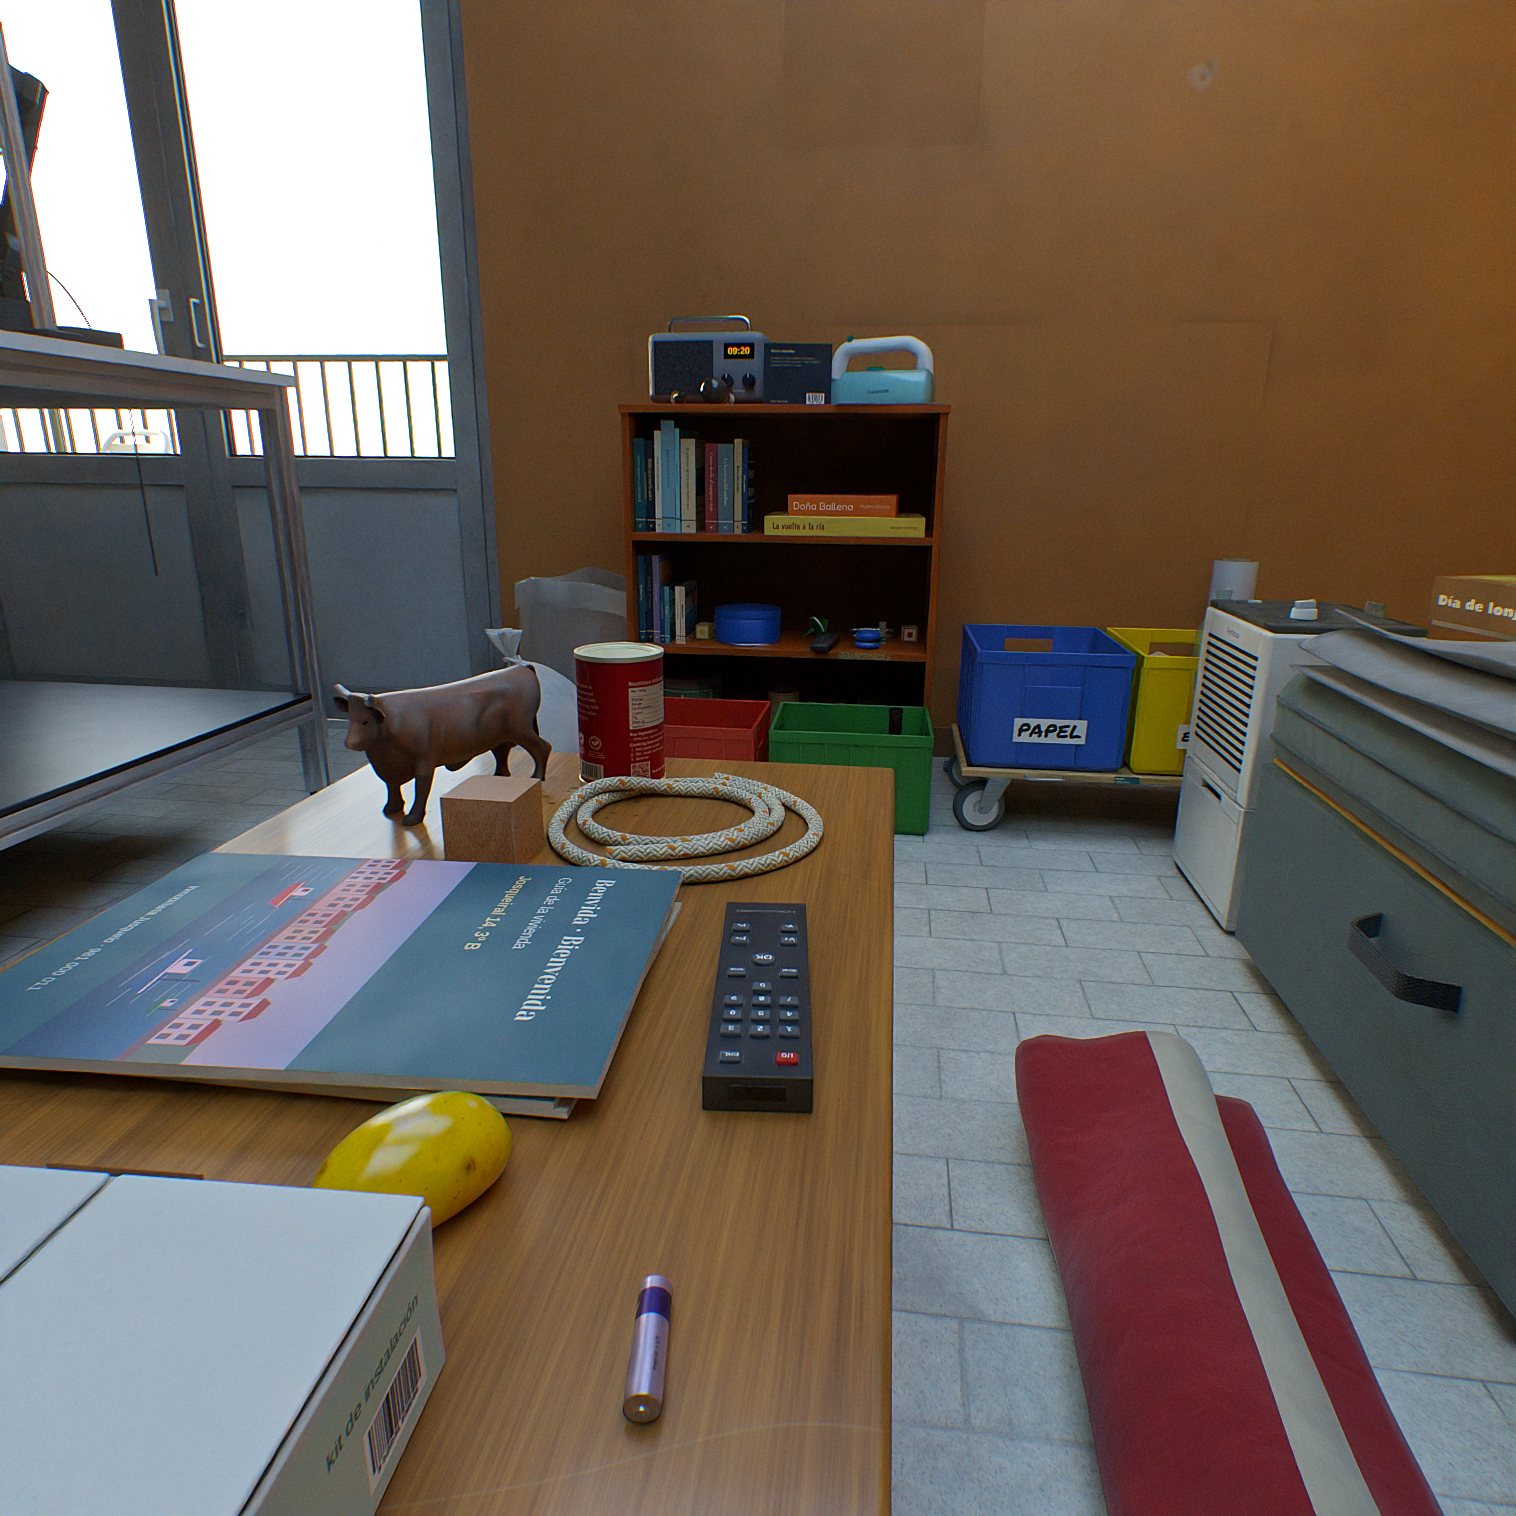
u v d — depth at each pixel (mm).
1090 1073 970
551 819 720
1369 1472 658
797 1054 418
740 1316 311
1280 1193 893
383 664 2610
